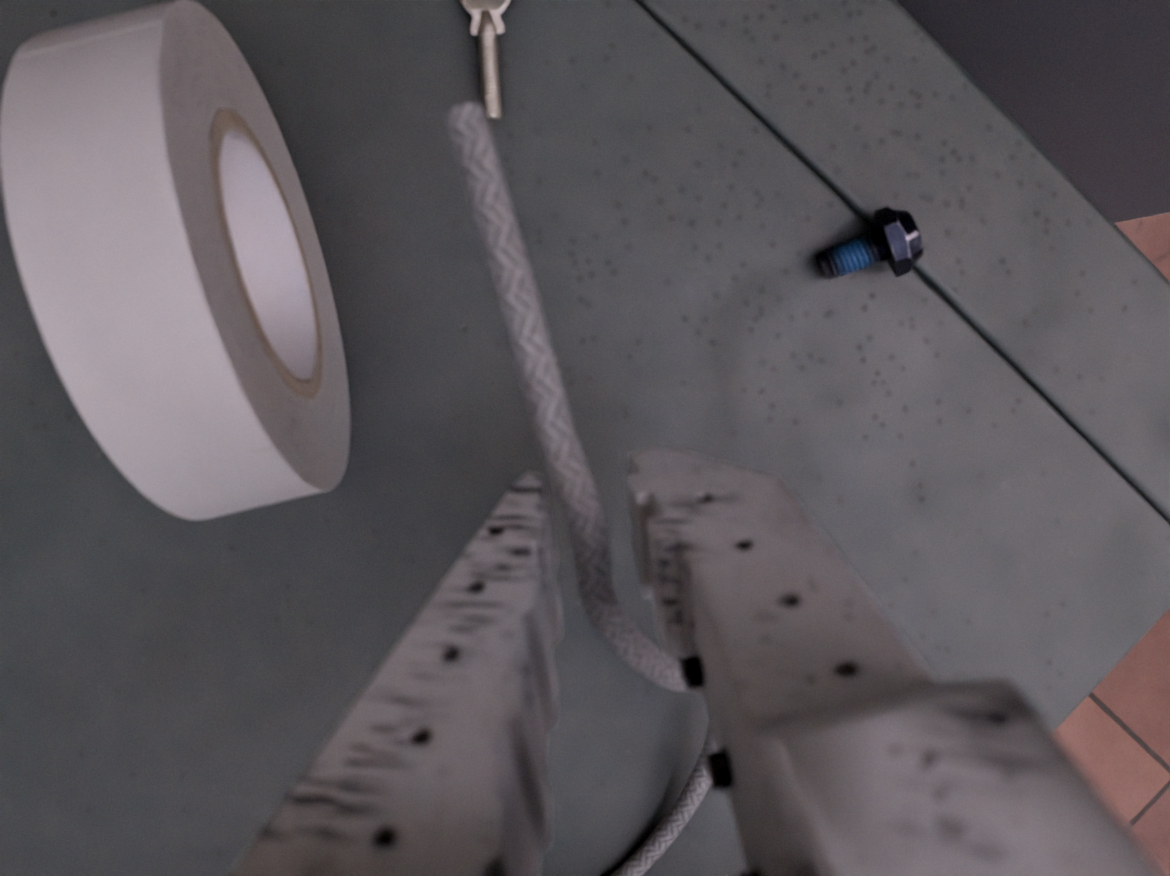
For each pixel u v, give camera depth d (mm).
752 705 75
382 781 74
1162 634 1104
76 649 178
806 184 174
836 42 172
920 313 178
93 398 105
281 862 69
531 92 170
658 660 124
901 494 182
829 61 172
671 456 112
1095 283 179
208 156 115
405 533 179
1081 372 181
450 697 82
